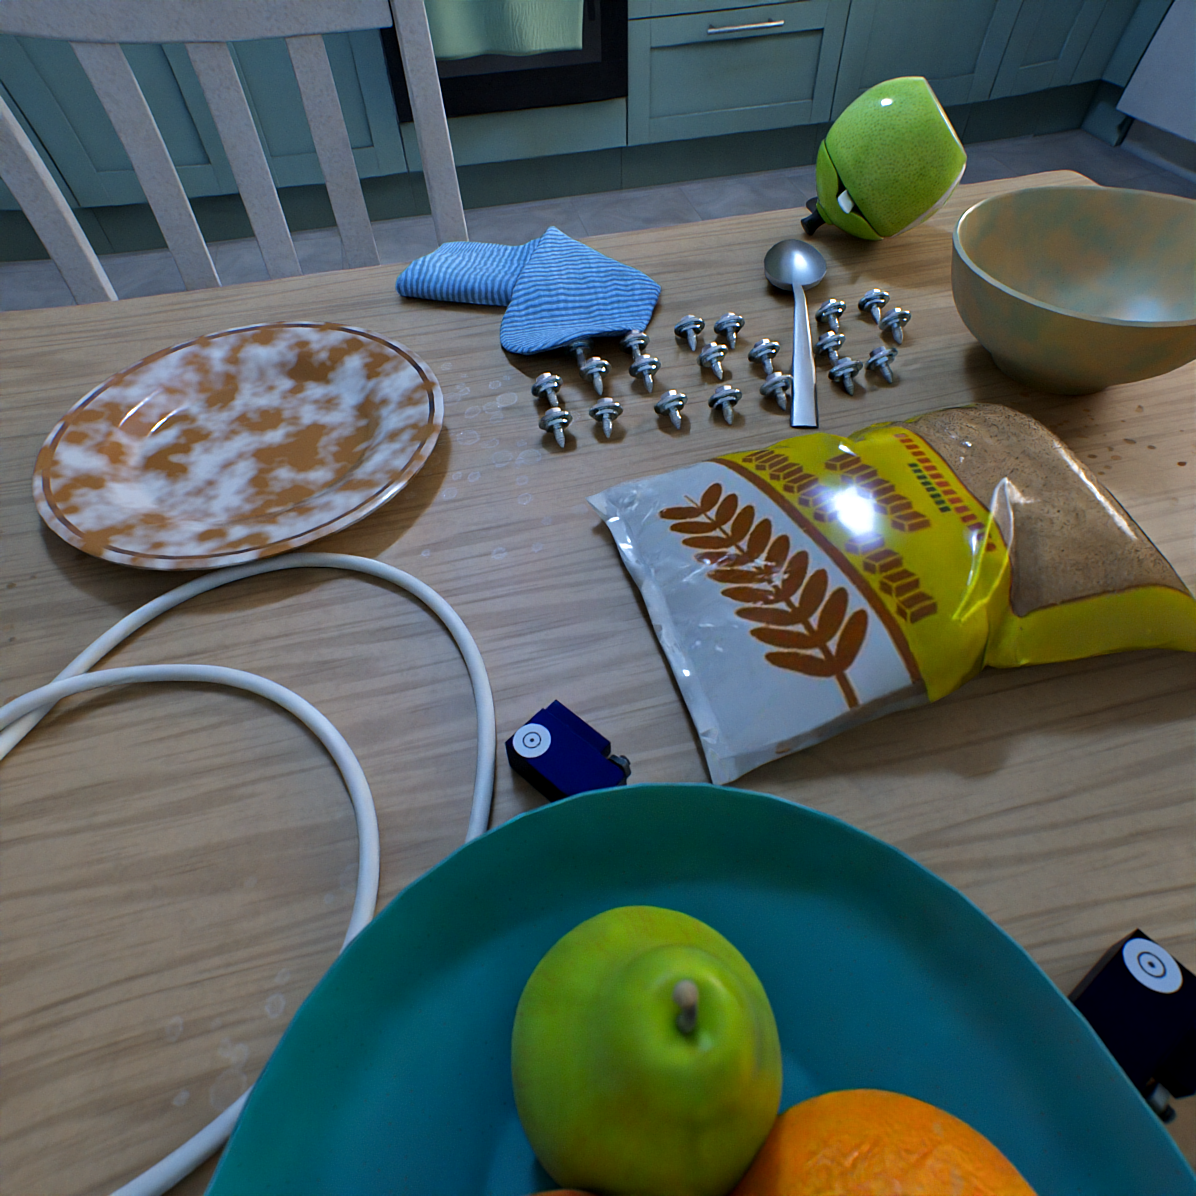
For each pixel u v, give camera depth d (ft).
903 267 1.763
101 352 1.604
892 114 1.605
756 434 1.396
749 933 0.790
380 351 1.493
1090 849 0.897
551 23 6.110
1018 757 0.974
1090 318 1.216
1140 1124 0.617
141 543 1.173
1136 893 0.865
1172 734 0.990
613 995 0.523
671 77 6.881
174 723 1.030
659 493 1.217
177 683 1.071
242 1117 0.619
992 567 0.957
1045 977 0.670
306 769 0.983
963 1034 0.711
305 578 1.192
